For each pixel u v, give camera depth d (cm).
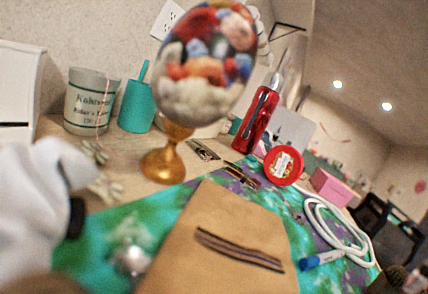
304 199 36.1
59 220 5.8
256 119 47.5
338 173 301.9
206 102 14.2
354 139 305.7
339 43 138.6
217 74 12.8
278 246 15.4
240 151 51.1
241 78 14.4
